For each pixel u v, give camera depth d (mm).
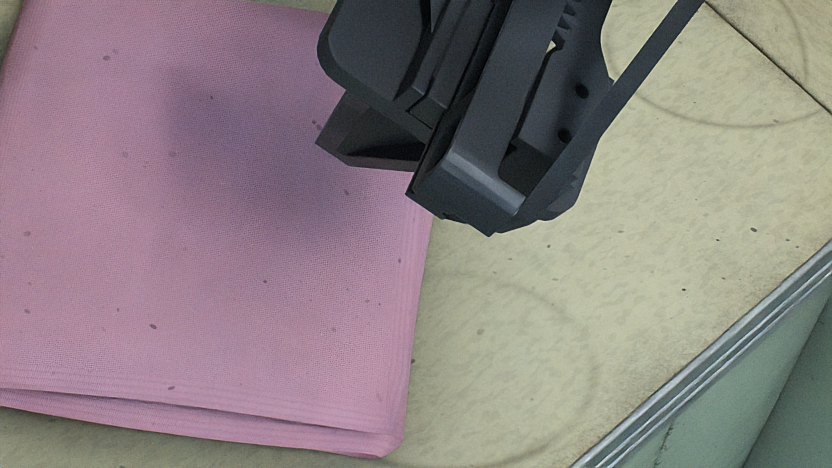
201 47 548
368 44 368
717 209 575
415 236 528
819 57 608
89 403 503
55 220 514
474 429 530
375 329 508
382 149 435
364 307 510
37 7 551
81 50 543
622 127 587
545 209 359
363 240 521
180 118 534
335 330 506
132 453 517
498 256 560
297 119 538
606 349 547
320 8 601
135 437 520
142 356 498
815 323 699
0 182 519
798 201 579
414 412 531
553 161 364
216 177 526
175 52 546
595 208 571
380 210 526
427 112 365
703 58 604
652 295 557
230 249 515
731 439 742
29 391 502
